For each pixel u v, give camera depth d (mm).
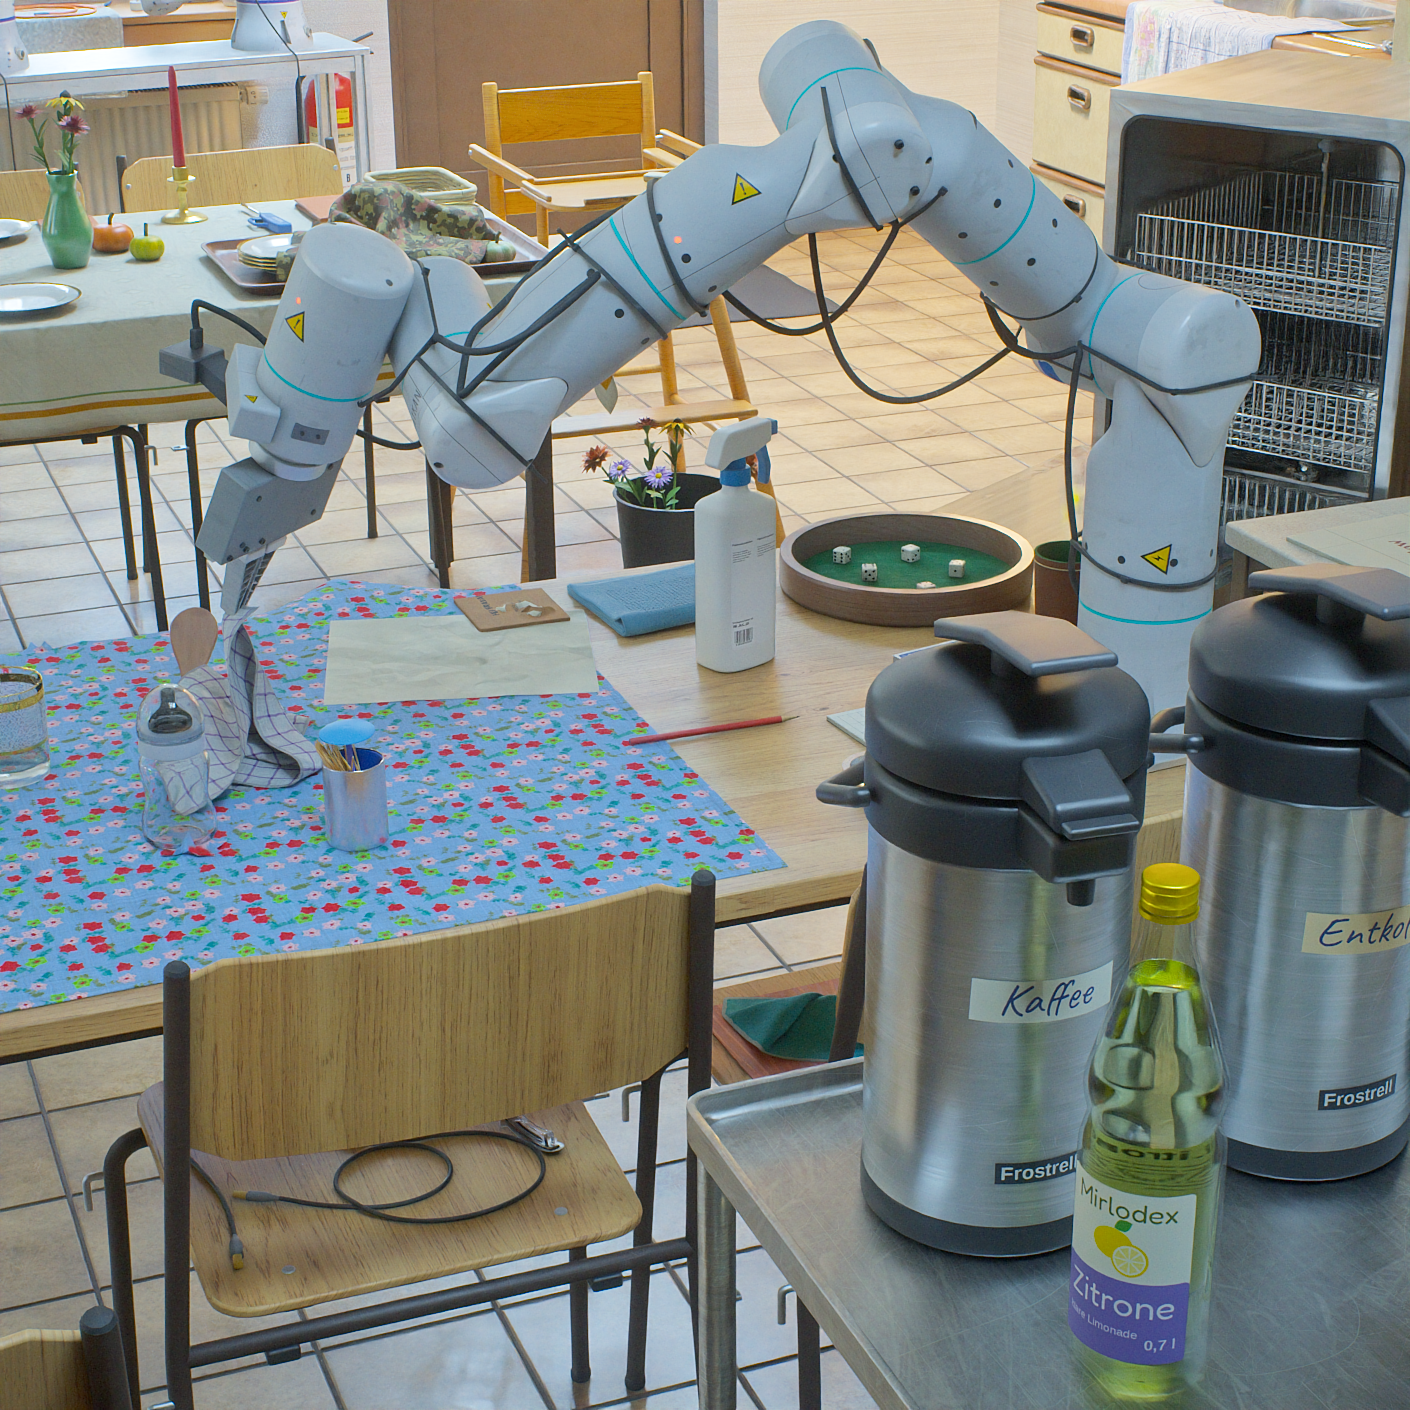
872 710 1410
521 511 5453
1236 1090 1540
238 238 4407
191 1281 2894
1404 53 5201
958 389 6313
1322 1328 1417
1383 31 5636
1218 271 4825
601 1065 2067
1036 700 1374
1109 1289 1341
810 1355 2246
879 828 1419
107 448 5906
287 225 4529
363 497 5551
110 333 3981
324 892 2143
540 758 2397
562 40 7623
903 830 1399
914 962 1426
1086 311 2295
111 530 5358
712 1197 1619
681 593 2785
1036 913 1392
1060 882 1337
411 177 4841
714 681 2574
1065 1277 1463
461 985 1958
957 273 7469
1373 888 1474
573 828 2254
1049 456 5789
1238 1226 1509
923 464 5741
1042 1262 1477
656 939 2022
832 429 6002
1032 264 2219
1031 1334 1415
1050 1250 1481
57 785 2348
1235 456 4970
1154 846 2120
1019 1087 1433
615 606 2744
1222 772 1478
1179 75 4722
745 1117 1625
